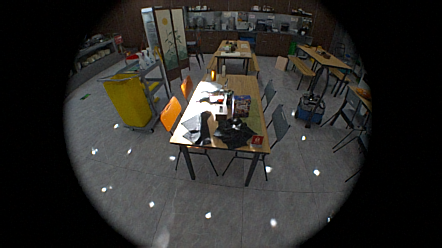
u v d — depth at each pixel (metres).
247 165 1.659
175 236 1.090
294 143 1.903
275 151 1.809
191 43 3.766
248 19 4.787
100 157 1.716
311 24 4.270
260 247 1.011
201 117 1.183
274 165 1.649
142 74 1.699
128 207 1.260
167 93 2.451
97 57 4.204
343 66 2.413
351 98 1.529
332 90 2.945
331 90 3.114
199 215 1.241
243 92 1.560
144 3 4.756
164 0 4.657
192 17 4.687
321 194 1.331
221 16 4.846
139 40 5.799
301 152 1.780
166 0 4.654
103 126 2.200
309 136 1.995
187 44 3.672
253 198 1.359
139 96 1.743
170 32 2.694
